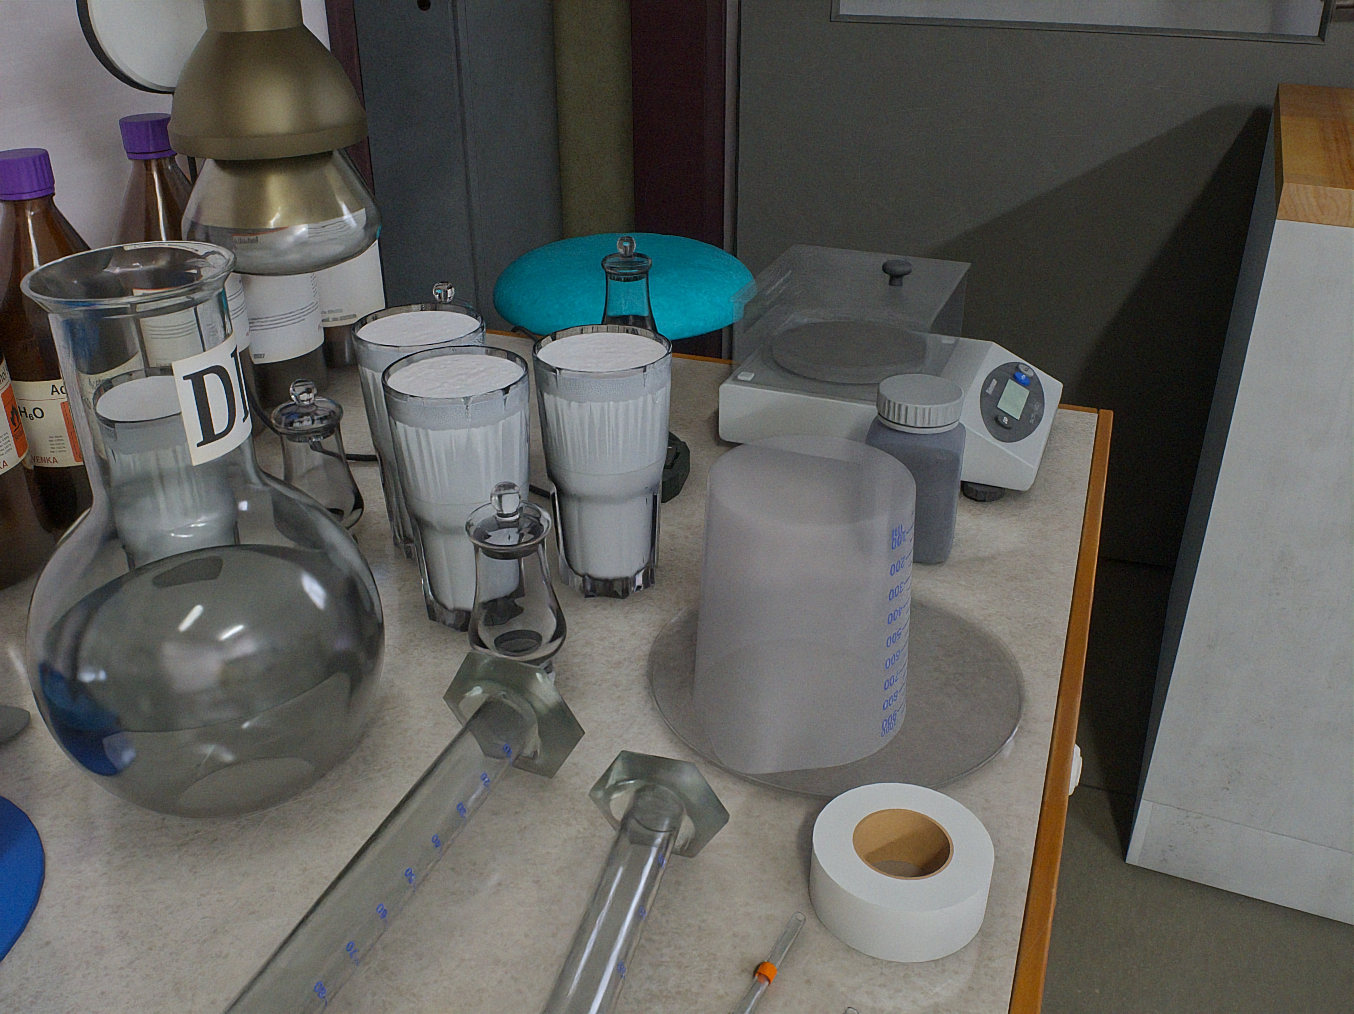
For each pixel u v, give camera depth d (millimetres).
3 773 572
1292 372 1245
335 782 568
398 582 731
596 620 692
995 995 456
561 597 714
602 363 657
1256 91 1873
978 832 495
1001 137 2035
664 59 2176
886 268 851
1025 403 870
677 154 2249
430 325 716
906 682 598
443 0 2211
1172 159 1961
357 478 858
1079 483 844
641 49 2183
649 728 604
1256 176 1930
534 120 2592
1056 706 618
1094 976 1438
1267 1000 1399
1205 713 1459
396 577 736
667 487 818
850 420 834
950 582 727
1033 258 2110
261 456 892
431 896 503
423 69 2290
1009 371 903
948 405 703
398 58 2298
